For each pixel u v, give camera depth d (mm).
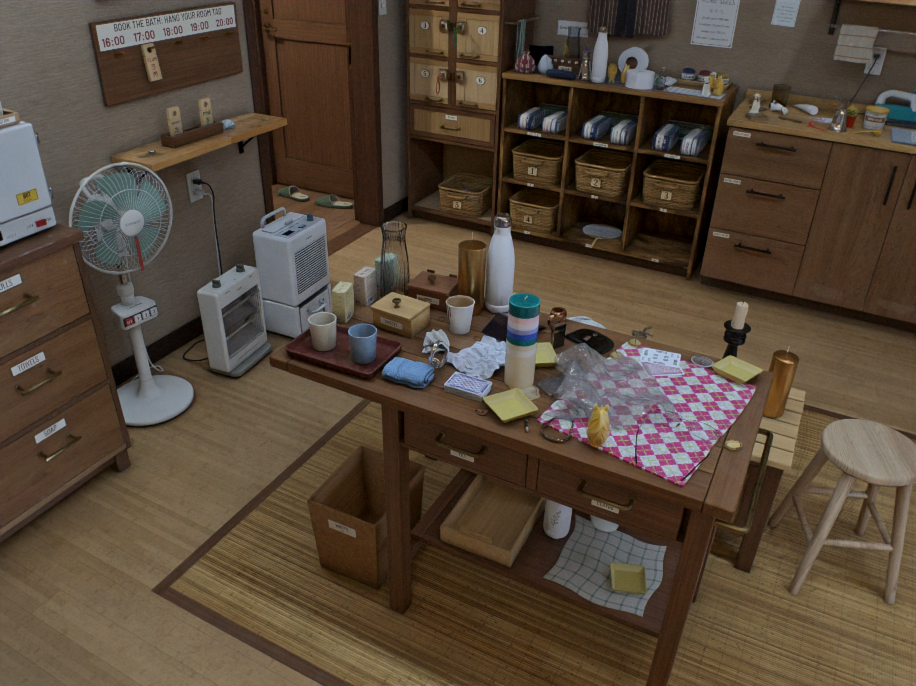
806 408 2794
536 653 1857
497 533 1936
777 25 3390
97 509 2261
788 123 3167
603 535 1943
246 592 2004
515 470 1524
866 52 3059
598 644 1883
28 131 1875
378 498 2218
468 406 1534
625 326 3317
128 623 1904
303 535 2194
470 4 3628
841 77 3360
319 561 2108
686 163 3782
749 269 3484
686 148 3459
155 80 2589
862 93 3348
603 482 1427
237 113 3048
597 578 1816
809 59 3391
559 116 3793
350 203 4534
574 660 1841
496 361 1665
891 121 3205
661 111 3804
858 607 1986
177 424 2641
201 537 2174
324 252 3165
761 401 1566
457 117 3942
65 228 2034
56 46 2269
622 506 1390
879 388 2920
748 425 1492
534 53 3860
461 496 2064
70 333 2089
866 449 1909
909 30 3150
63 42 2286
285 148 4729
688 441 1438
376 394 1573
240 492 2345
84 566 2064
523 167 3912
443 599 2000
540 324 1829
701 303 3524
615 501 1434
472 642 1883
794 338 3253
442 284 1886
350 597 1999
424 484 2397
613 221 4204
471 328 1813
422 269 3789
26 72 2205
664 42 3663
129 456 2482
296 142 4669
